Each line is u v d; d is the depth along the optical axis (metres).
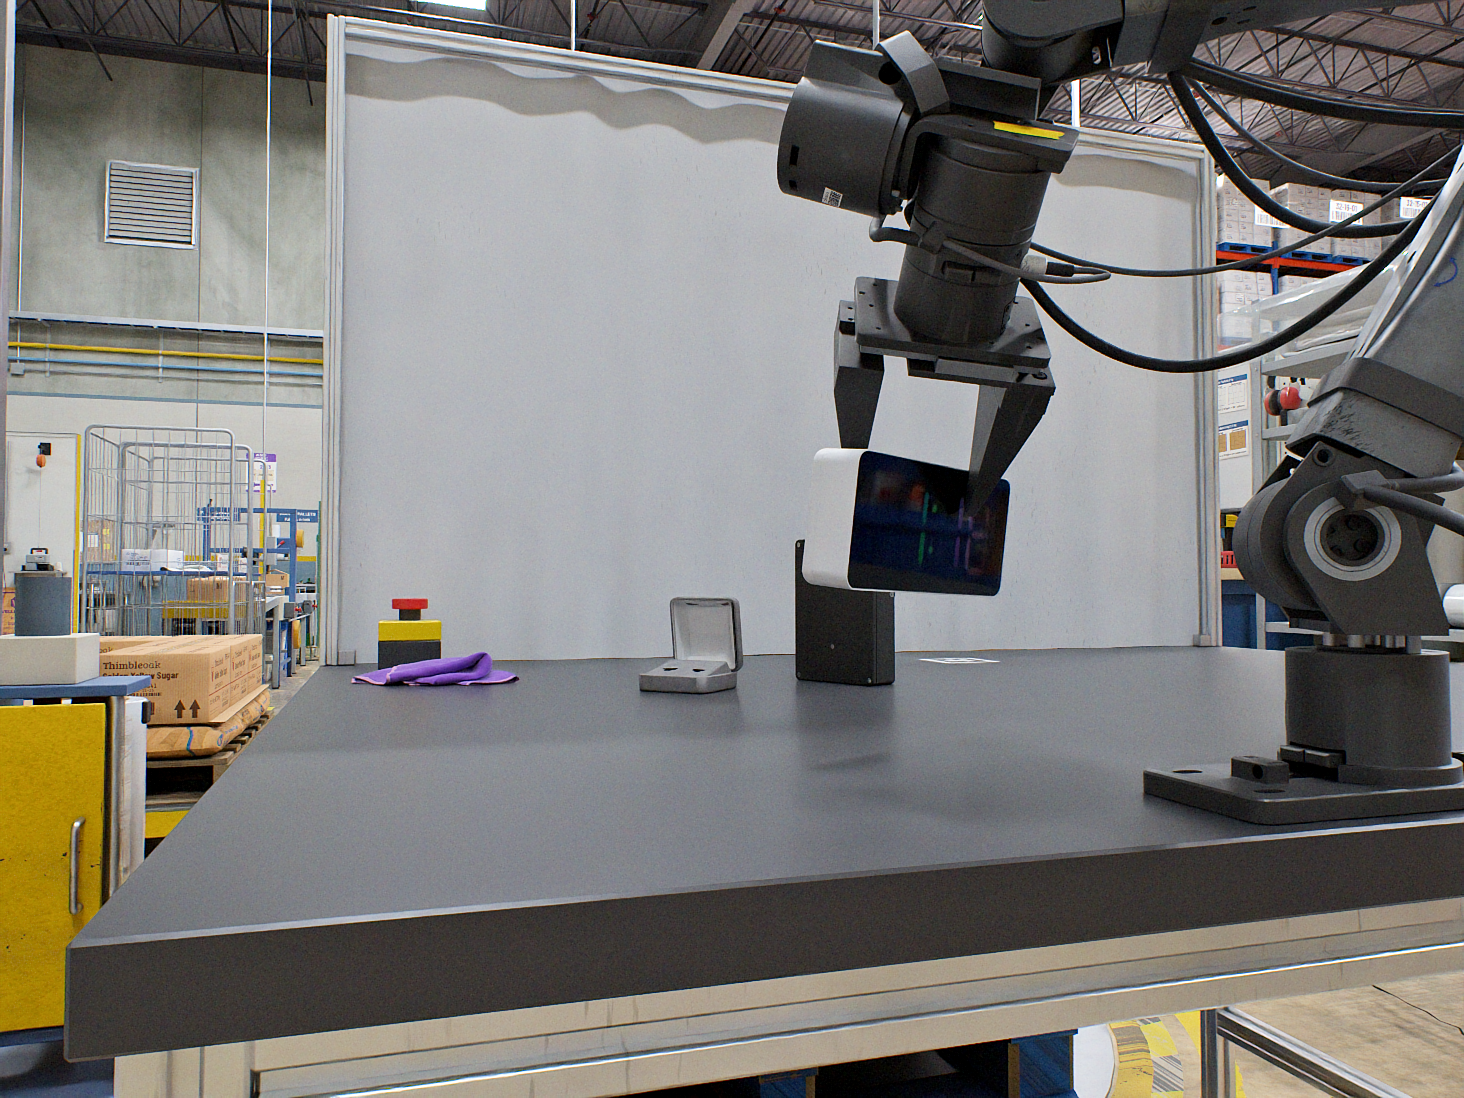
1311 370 3.481
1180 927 0.388
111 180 15.650
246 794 0.481
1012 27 0.501
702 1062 0.343
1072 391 1.594
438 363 1.311
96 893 1.739
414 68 1.321
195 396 15.917
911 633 1.510
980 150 0.496
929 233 0.523
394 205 1.310
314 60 16.565
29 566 10.584
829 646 1.024
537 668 1.198
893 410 1.499
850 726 0.709
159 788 3.251
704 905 0.334
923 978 0.367
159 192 15.824
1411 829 0.422
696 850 0.379
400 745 0.627
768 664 1.256
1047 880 0.372
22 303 15.293
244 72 16.261
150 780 3.341
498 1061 0.331
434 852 0.377
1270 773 0.449
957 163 0.502
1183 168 1.668
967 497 0.623
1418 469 0.454
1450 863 0.428
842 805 0.456
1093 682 1.025
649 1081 0.337
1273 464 4.115
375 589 1.284
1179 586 1.639
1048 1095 1.718
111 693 1.768
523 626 1.338
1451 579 3.181
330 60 1.258
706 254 1.432
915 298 0.551
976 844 0.388
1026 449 1.559
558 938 0.320
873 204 0.532
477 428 1.325
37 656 1.756
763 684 1.006
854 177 0.523
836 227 1.488
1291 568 0.467
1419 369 0.455
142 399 15.706
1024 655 1.413
